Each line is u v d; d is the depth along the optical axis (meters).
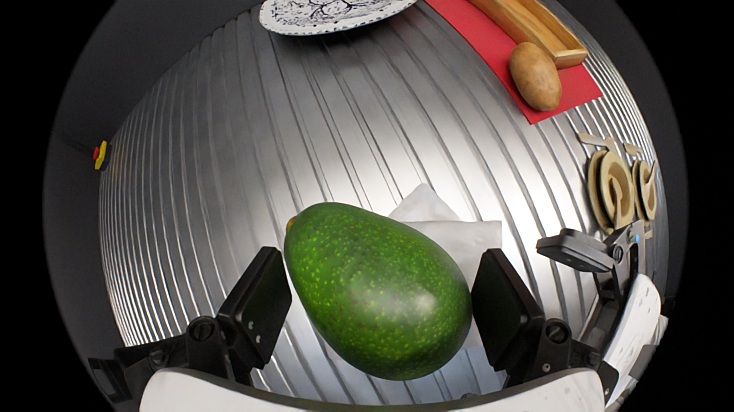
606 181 0.198
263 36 0.352
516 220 0.246
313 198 0.282
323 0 0.331
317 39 0.343
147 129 0.371
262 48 0.345
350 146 0.287
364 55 0.309
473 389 0.226
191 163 0.323
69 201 0.210
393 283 0.076
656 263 0.159
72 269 0.169
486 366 0.221
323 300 0.081
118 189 0.365
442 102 0.282
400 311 0.073
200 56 0.380
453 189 0.262
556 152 0.249
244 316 0.060
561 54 0.213
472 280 0.210
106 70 0.199
